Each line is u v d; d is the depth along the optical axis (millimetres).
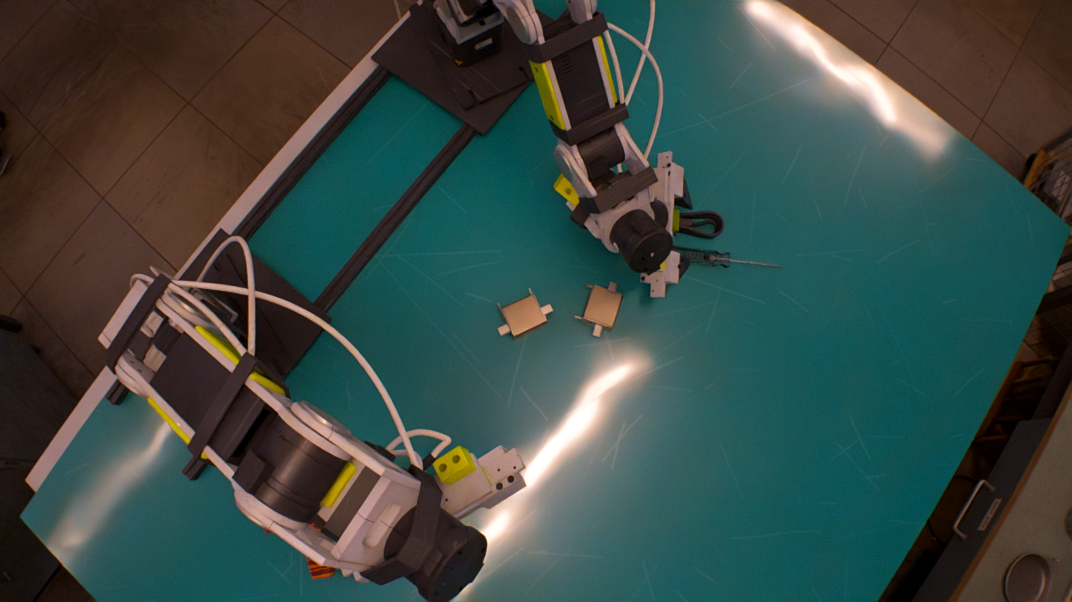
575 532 947
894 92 1077
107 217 2005
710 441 969
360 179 1052
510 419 979
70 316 1944
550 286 1016
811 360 990
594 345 998
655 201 915
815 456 963
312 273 1023
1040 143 2033
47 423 1542
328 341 1003
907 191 1042
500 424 977
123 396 981
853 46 2100
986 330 996
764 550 938
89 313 1945
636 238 801
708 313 1006
